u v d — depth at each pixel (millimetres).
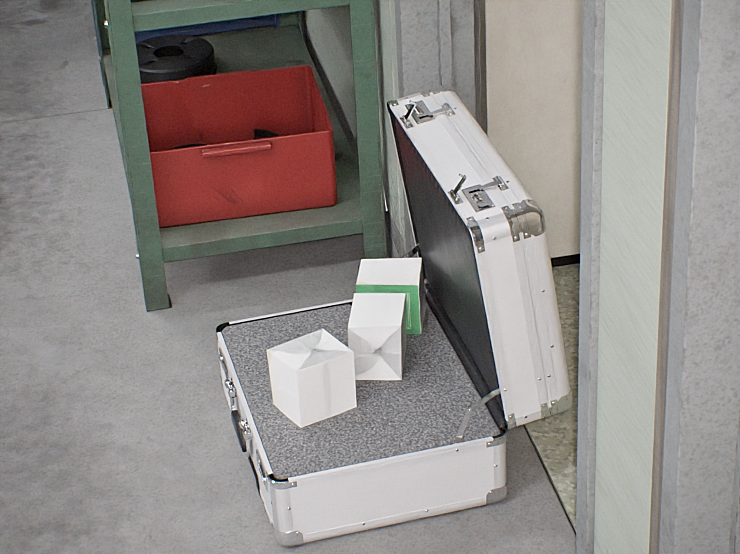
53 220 3423
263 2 2884
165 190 3092
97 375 2967
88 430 2836
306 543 2575
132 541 2598
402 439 2567
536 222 2390
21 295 3195
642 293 1755
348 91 3400
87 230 3383
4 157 3658
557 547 2540
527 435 2771
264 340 2805
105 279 3228
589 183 1849
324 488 2523
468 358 2717
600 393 1961
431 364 2726
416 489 2568
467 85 2815
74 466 2758
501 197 2430
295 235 3116
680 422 1670
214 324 3082
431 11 2738
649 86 1639
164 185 3087
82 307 3150
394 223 3114
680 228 1585
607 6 1728
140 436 2816
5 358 3024
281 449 2561
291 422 2616
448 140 2587
